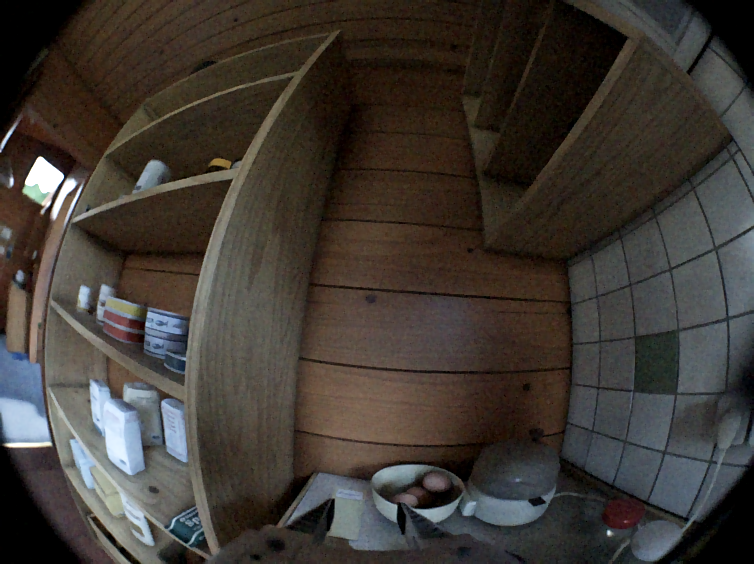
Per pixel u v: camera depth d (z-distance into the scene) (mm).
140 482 177
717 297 103
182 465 314
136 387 337
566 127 359
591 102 147
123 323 266
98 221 328
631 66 72
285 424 406
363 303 526
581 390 404
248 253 290
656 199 218
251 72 505
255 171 274
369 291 533
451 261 547
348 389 476
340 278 543
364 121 690
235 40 566
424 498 301
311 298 532
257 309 322
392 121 686
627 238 312
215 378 221
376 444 442
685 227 165
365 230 574
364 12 535
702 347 121
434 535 80
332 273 546
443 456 428
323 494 330
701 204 123
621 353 308
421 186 606
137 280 563
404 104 715
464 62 740
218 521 148
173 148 474
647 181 197
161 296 544
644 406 213
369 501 326
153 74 543
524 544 162
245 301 290
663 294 220
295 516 245
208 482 163
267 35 591
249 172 261
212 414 205
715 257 107
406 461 428
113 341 231
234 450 232
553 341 487
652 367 221
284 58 478
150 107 490
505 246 511
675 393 154
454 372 483
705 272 129
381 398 470
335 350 500
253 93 365
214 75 474
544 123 372
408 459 429
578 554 93
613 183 235
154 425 345
